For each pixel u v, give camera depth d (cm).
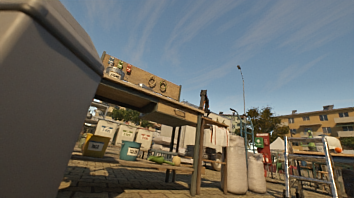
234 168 170.4
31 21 37.9
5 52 33.5
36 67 40.0
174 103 140.9
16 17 35.9
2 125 34.0
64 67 48.3
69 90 50.9
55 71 45.4
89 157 97.8
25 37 36.9
